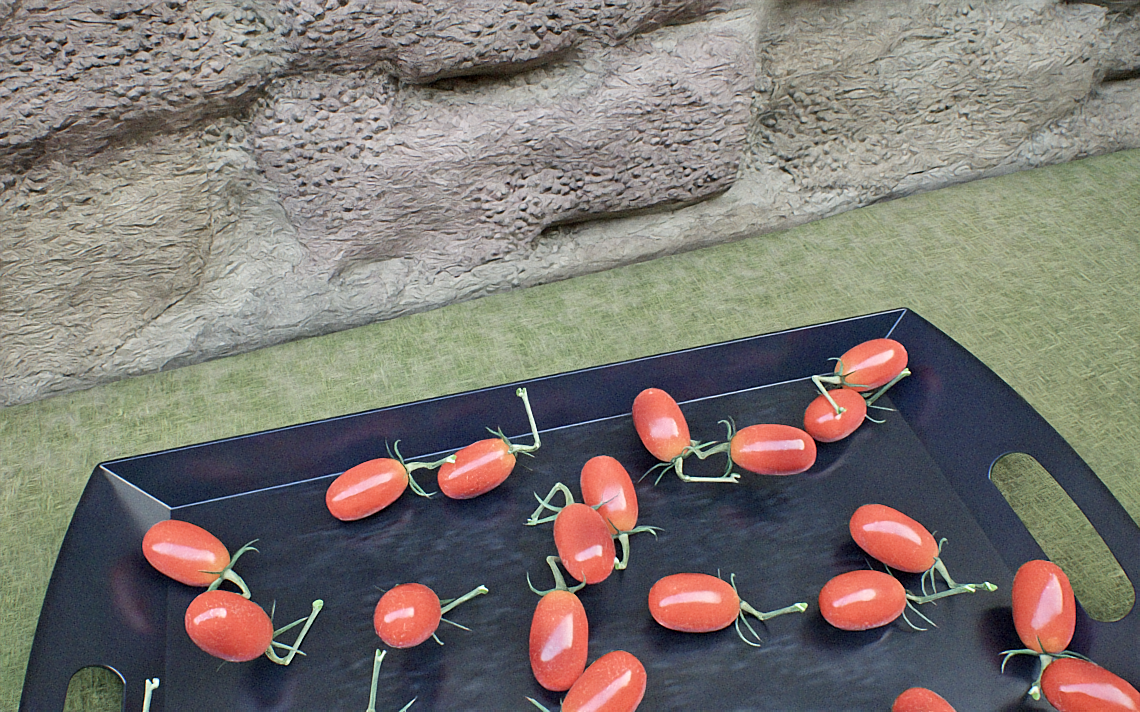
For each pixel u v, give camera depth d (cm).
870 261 61.7
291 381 53.8
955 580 43.7
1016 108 65.4
